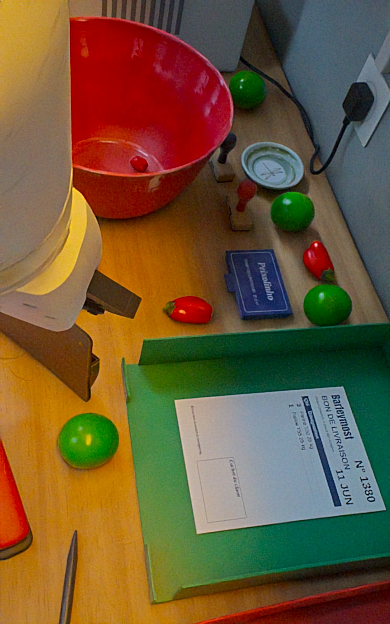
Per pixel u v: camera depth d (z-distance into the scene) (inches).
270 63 43.38
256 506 25.97
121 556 24.22
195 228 34.08
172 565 24.25
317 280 33.55
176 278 31.97
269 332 28.20
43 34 3.97
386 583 23.07
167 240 33.26
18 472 25.26
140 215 32.29
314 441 28.05
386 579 25.57
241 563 24.74
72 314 11.05
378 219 33.46
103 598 23.36
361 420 29.16
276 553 25.18
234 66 41.37
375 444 28.61
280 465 27.13
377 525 26.57
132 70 34.68
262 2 46.35
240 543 25.14
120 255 32.15
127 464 26.17
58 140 5.39
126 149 36.20
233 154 37.86
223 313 31.28
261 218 35.36
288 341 29.33
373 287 33.97
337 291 30.63
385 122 32.33
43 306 9.65
